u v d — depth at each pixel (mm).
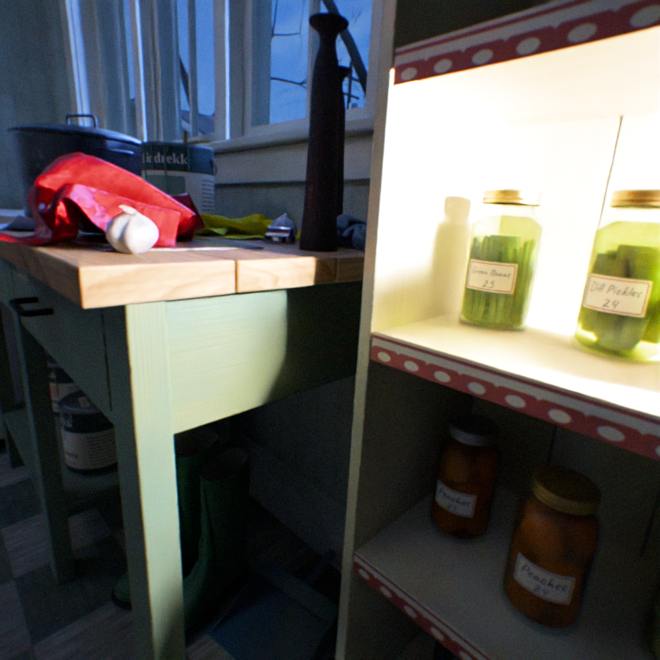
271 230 715
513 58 343
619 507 612
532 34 331
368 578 569
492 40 352
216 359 492
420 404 621
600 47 347
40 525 1224
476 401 752
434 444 685
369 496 578
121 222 427
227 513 968
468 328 537
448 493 591
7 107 2295
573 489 459
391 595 542
